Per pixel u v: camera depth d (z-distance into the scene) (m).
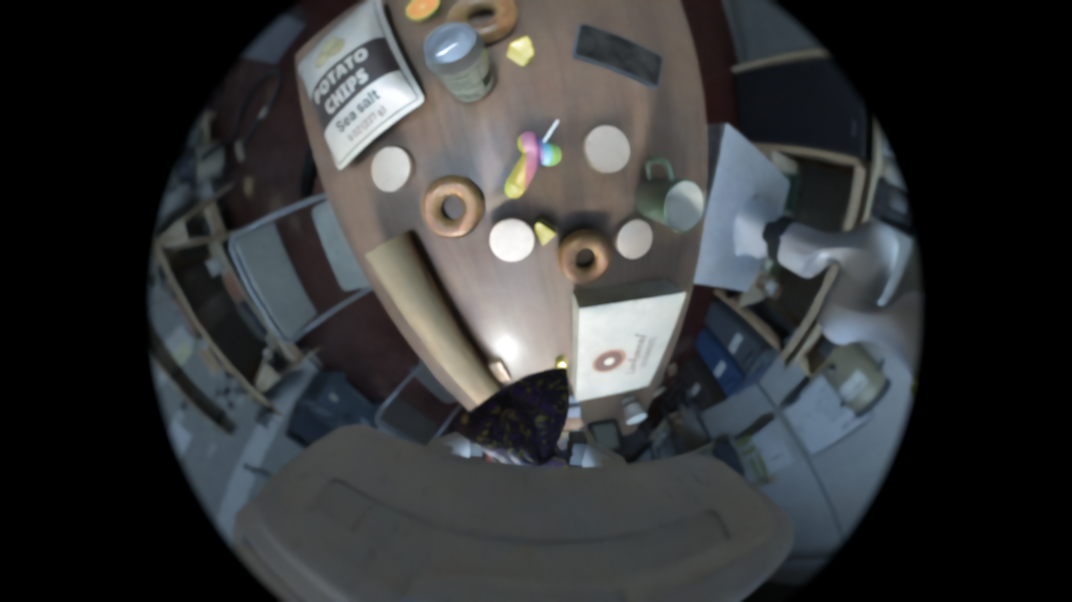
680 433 2.562
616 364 0.454
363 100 0.129
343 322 1.271
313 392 1.289
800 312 0.784
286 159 0.497
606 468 0.071
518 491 0.057
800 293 0.771
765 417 1.086
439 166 0.253
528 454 0.095
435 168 0.254
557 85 0.193
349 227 0.280
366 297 1.166
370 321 1.289
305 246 0.864
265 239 0.285
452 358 0.382
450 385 0.572
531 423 0.101
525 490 0.058
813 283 0.640
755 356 0.949
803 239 0.183
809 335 0.493
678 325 0.497
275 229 0.314
